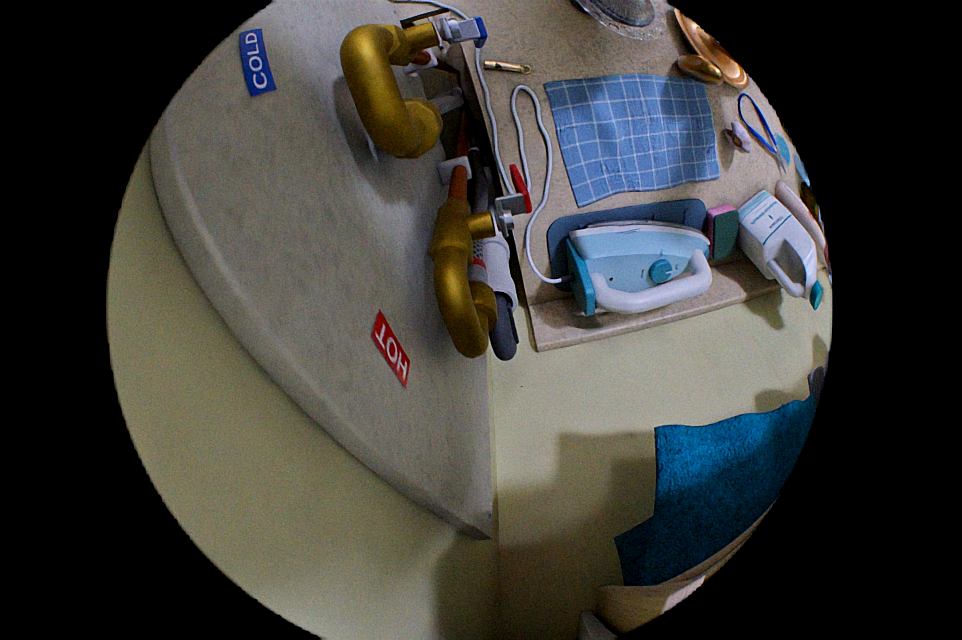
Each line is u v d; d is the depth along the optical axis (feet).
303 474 0.273
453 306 0.552
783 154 1.032
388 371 0.427
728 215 1.350
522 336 1.821
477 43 0.575
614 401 1.355
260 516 0.192
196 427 0.165
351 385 0.330
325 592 0.208
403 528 0.428
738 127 0.975
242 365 0.237
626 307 1.289
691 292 1.241
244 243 0.209
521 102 1.195
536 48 1.023
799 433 0.447
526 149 1.336
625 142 1.269
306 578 0.198
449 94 1.717
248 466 0.206
